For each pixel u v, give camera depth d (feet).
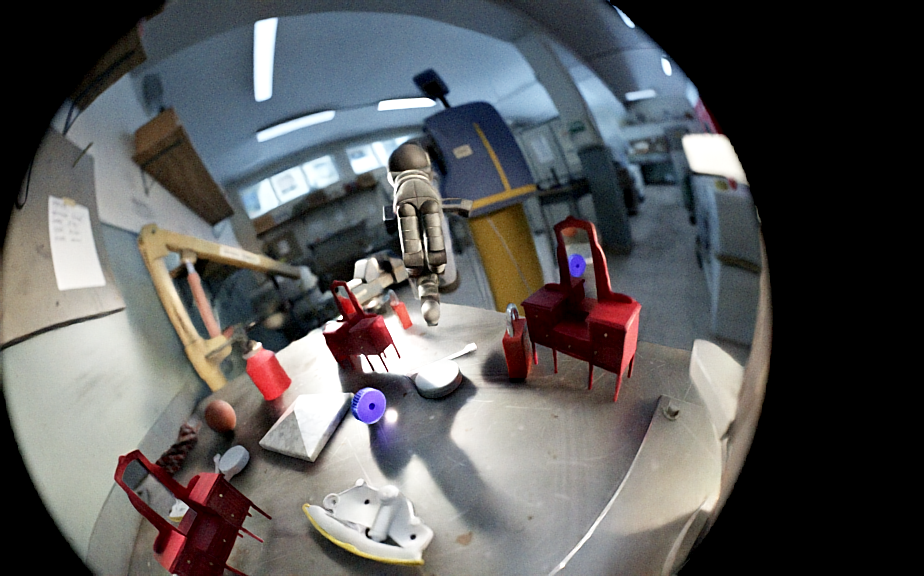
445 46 5.654
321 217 14.217
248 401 1.444
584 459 0.344
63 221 0.501
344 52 5.060
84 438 0.453
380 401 0.822
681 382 0.271
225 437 1.094
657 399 0.307
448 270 2.310
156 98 1.962
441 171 3.717
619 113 10.989
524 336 0.659
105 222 1.166
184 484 0.757
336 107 9.162
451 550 0.318
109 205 1.230
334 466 0.681
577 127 4.645
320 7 1.959
